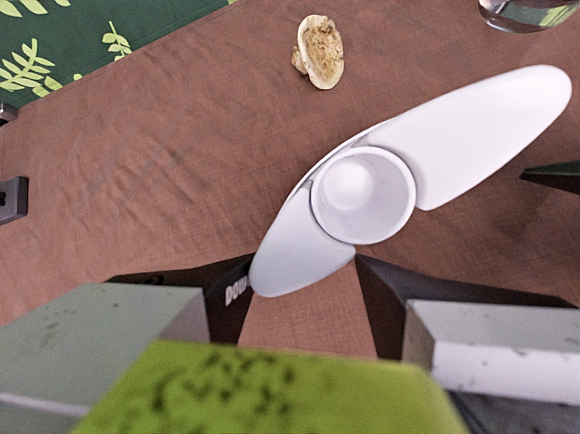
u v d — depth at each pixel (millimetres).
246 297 87
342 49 214
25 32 250
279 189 211
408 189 86
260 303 194
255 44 254
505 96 57
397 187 99
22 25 244
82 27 260
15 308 256
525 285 155
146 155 258
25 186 289
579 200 158
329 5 242
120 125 277
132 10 257
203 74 263
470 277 163
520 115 57
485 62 192
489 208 169
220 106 248
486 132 62
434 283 58
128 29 274
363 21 228
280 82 236
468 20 203
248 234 209
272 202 210
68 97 312
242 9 270
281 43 246
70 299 52
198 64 268
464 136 65
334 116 214
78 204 266
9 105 323
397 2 223
